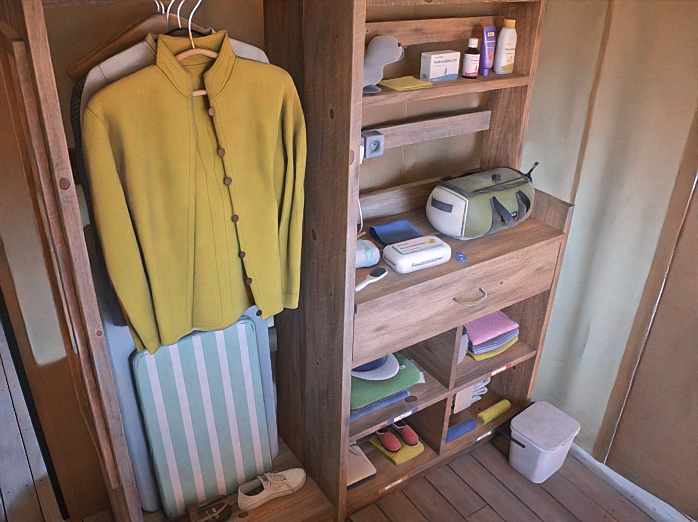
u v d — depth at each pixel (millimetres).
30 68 1001
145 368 1716
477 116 2142
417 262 1744
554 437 2167
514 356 2234
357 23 1266
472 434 2311
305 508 1992
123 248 1307
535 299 2217
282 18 1500
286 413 2155
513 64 2001
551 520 2094
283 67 1557
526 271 2008
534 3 1901
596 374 2225
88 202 1370
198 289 1484
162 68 1209
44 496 2104
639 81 1807
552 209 2050
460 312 1897
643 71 1787
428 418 2208
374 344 1731
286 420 2173
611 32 1840
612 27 1832
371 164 2063
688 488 2032
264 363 1991
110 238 1285
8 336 1594
